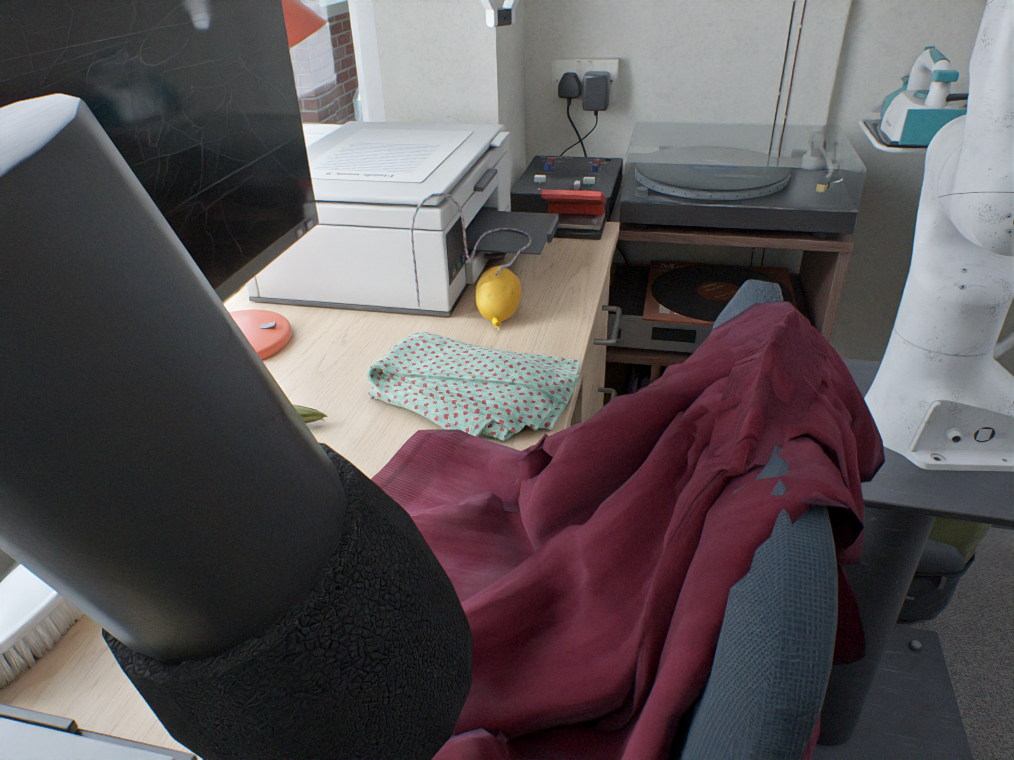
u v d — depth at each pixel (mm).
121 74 553
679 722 443
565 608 573
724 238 1392
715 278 1675
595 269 1231
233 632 116
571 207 1380
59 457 89
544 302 1133
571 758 548
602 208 1368
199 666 118
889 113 1366
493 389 878
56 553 99
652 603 461
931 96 1265
